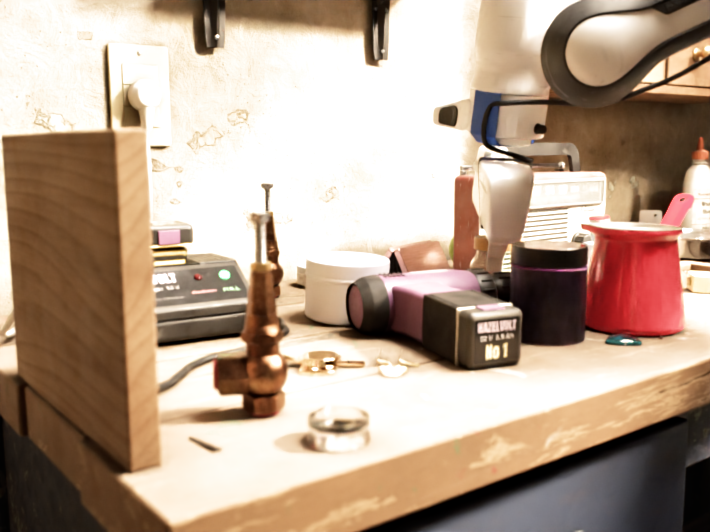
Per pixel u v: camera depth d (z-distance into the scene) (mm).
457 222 1117
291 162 1118
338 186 1171
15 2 881
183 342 767
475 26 1300
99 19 938
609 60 742
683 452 723
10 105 890
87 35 932
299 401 587
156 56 977
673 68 1333
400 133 1230
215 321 766
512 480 593
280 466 468
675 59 1334
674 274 780
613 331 783
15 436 794
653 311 771
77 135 478
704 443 795
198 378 647
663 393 659
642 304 771
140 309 451
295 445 501
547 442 574
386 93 1205
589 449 652
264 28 1069
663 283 773
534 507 602
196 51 1015
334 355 678
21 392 633
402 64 1217
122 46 951
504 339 668
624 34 737
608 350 727
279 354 553
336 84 1149
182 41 1002
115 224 440
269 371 541
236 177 1068
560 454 585
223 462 475
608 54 740
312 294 836
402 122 1230
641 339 767
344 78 1156
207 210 1048
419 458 499
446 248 1315
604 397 610
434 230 1295
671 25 735
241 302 779
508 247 926
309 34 1112
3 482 847
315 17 1115
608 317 785
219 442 507
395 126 1222
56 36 911
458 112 913
